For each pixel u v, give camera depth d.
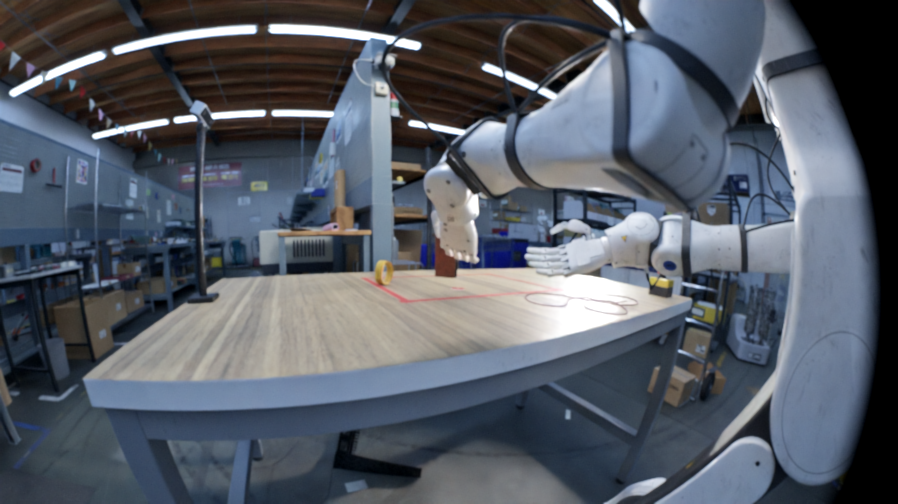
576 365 0.383
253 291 0.691
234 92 5.357
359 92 1.449
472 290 0.685
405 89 5.754
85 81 3.202
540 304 0.520
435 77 5.273
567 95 0.152
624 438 0.716
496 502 0.784
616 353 0.420
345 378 0.274
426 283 0.792
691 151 0.078
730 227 0.214
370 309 0.510
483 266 5.232
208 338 0.353
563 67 0.140
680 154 0.083
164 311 3.409
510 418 1.275
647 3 0.052
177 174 8.606
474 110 6.911
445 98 6.050
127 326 2.690
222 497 0.808
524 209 8.692
